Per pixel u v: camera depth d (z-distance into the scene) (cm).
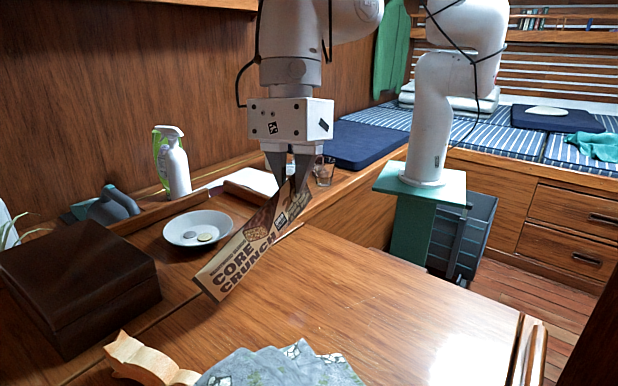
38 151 91.5
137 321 38.6
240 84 142.7
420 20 274.4
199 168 137.0
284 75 36.8
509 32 238.6
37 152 91.4
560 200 149.4
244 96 146.3
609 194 138.2
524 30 234.9
